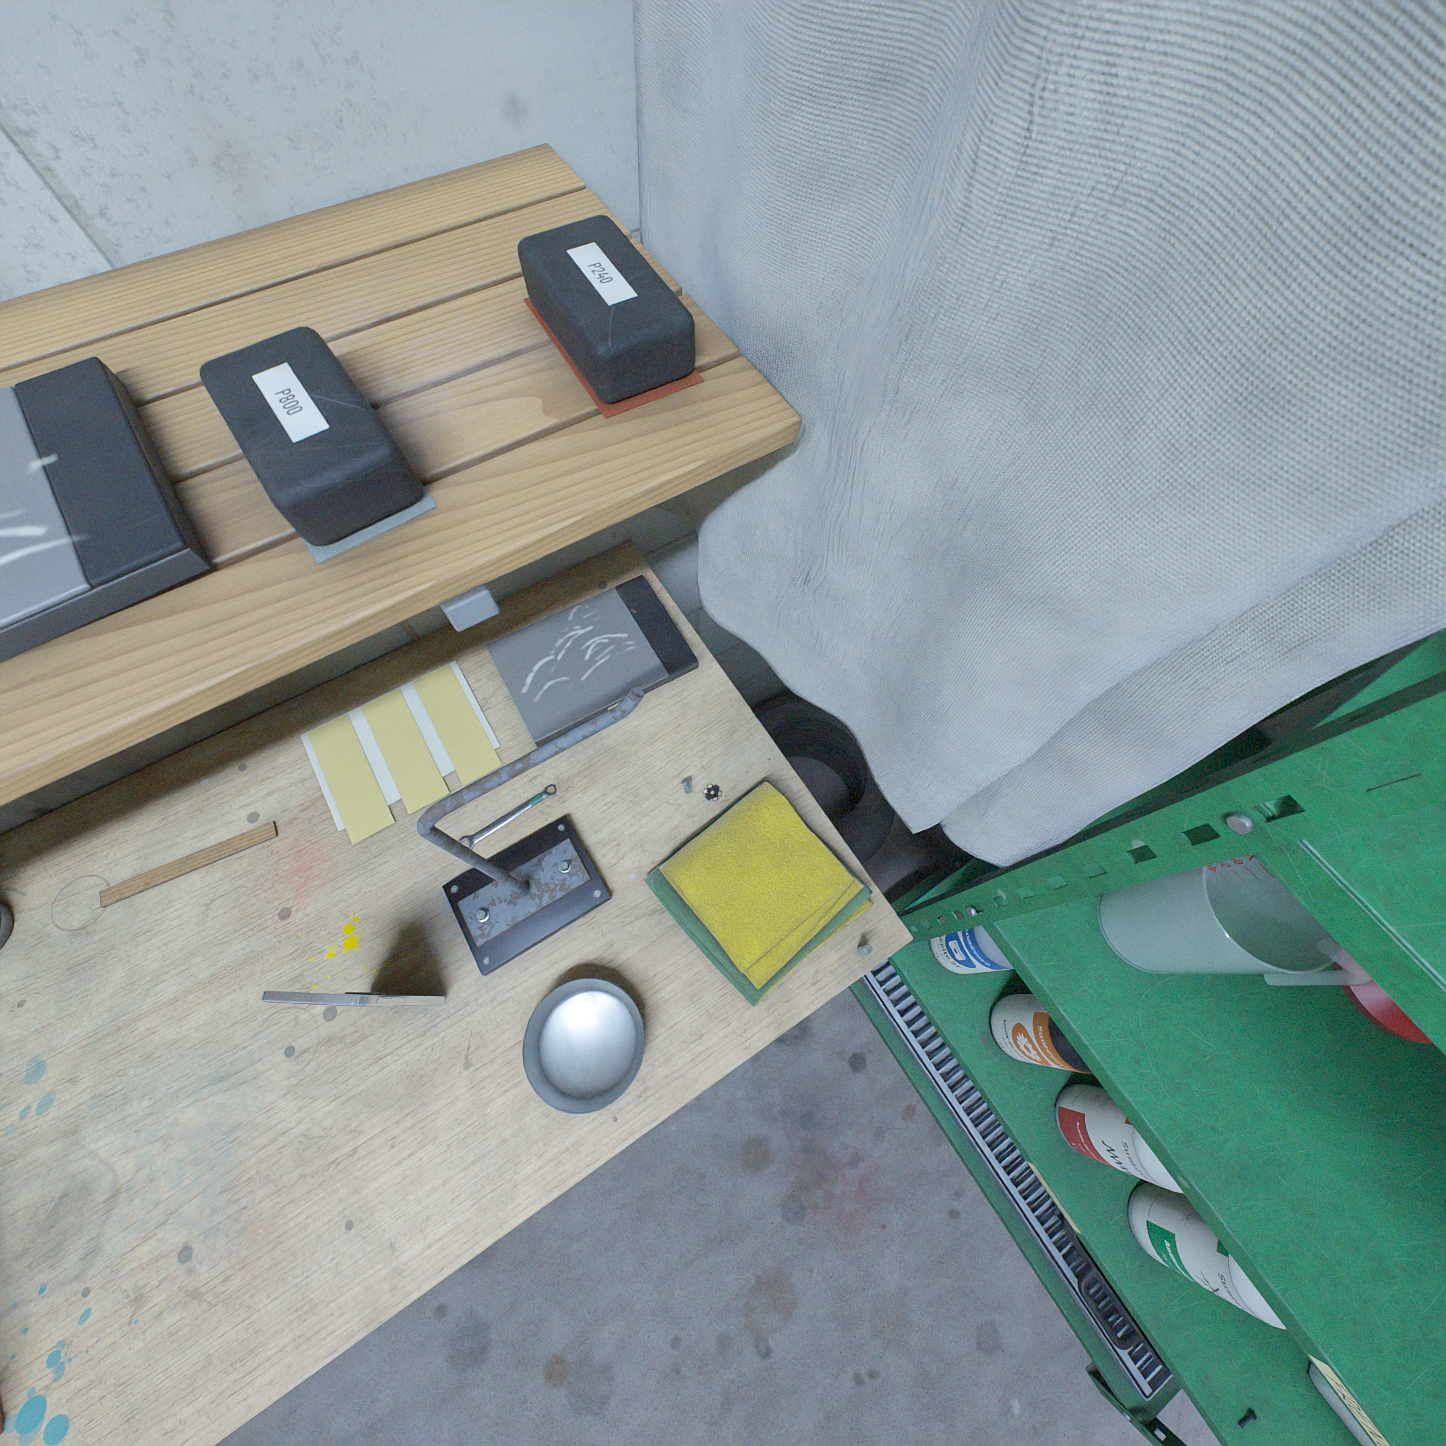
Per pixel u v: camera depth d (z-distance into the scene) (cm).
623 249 33.5
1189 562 21.9
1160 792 66.1
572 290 32.1
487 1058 59.1
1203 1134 53.8
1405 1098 55.3
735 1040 60.2
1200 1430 113.0
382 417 33.1
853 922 64.9
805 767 161.9
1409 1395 47.3
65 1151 55.4
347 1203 54.4
